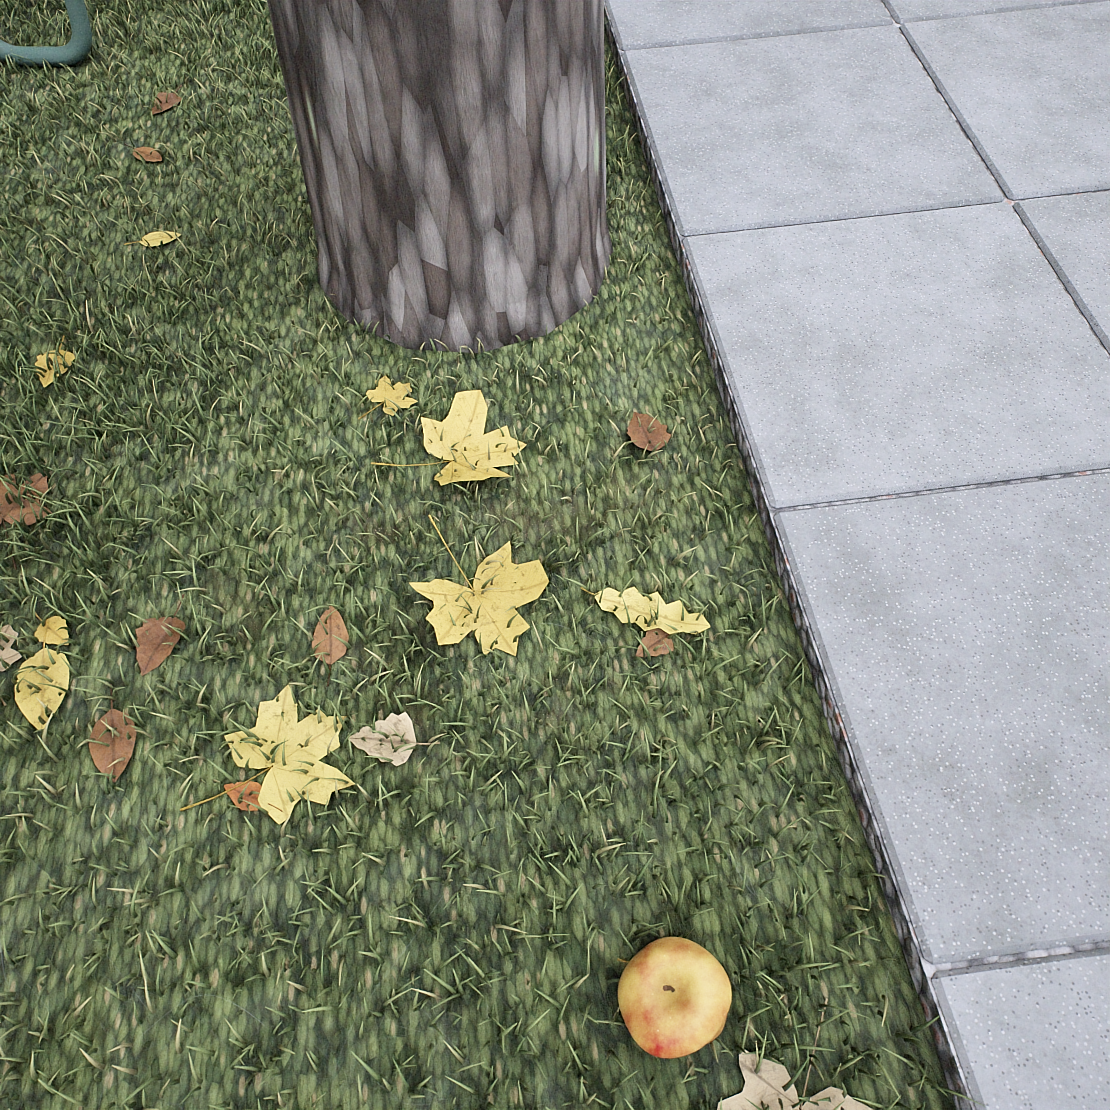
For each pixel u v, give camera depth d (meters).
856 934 0.586
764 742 0.667
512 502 0.771
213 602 0.727
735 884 0.613
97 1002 0.579
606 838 0.630
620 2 1.175
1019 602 0.695
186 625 0.723
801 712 0.679
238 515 0.781
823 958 0.588
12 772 0.660
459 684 0.693
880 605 0.694
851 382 0.818
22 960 0.593
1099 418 0.792
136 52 1.170
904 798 0.614
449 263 0.811
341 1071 0.556
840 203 0.955
